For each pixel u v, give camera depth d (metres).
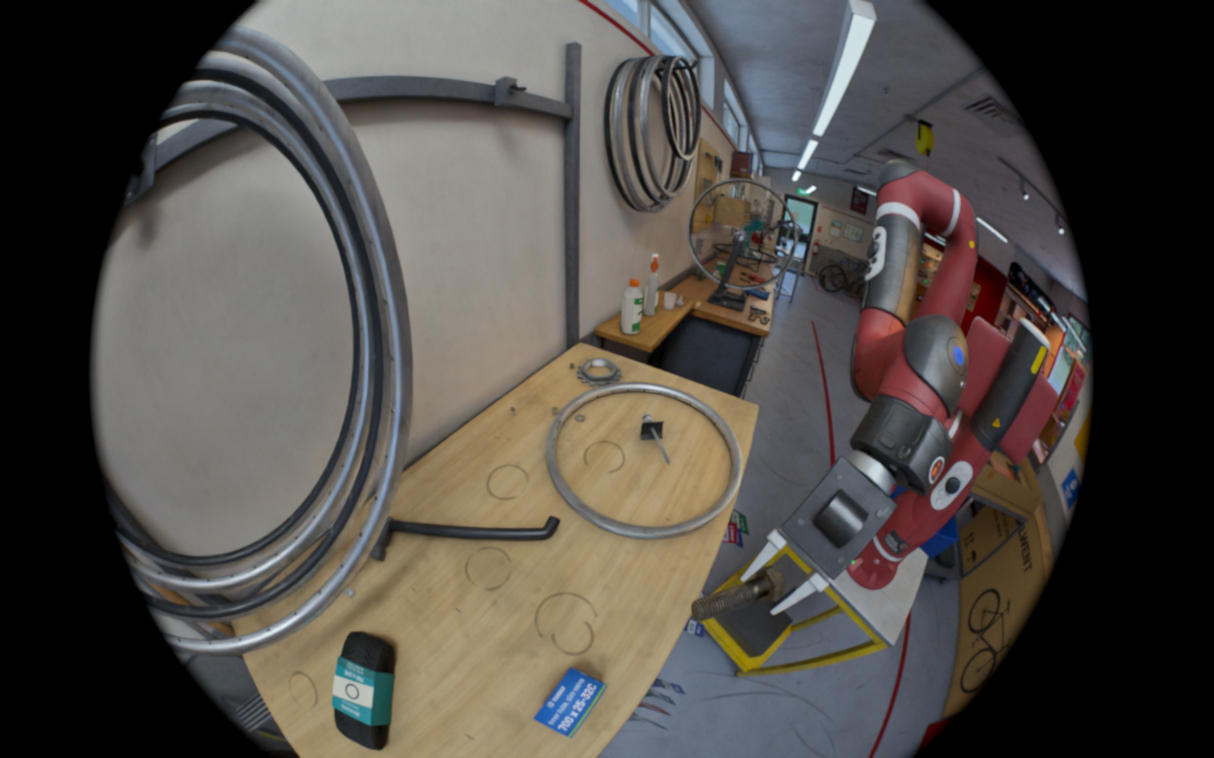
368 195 0.169
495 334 0.698
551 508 0.492
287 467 0.323
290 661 0.143
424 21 0.202
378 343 0.281
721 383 1.658
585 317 1.031
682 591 0.365
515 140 0.512
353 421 0.358
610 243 1.000
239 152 0.113
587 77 0.567
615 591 0.371
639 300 1.001
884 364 0.224
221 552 0.170
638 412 0.706
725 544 1.306
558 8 0.358
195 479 0.149
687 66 0.640
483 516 0.469
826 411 2.145
